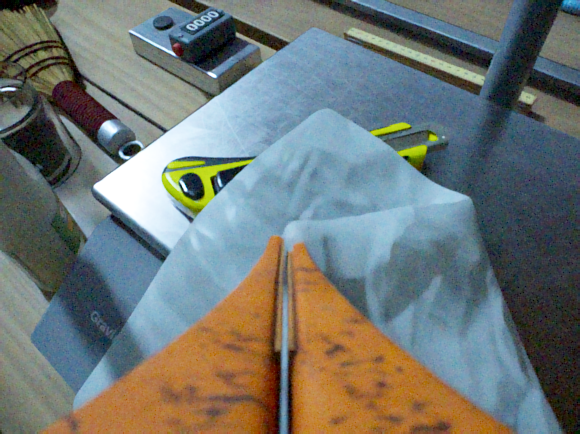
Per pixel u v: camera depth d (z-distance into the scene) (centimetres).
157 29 52.4
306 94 32.8
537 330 21.6
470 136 29.6
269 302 9.3
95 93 50.6
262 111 31.9
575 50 55.1
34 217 29.5
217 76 46.8
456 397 6.3
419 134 27.7
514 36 29.3
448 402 6.1
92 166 43.9
